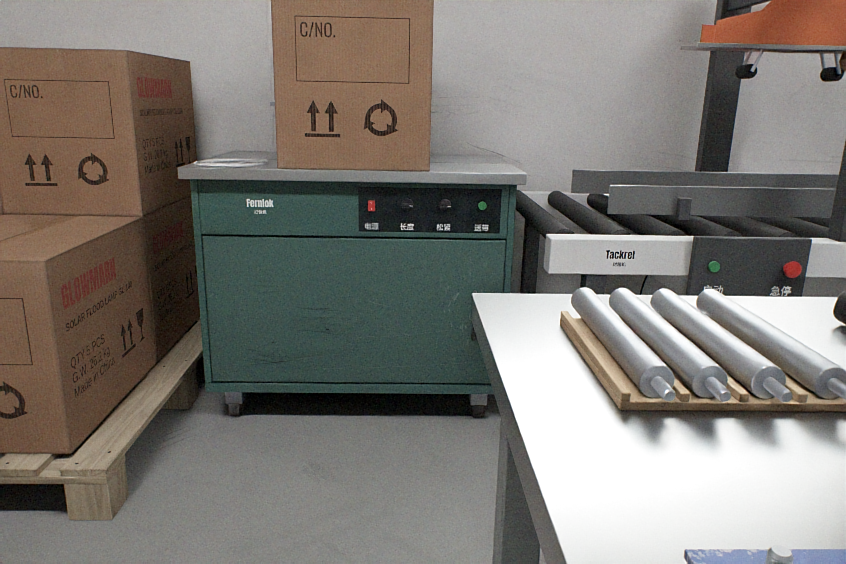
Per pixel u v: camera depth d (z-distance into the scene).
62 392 1.452
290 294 1.813
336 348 1.859
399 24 1.607
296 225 1.763
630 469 0.333
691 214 1.785
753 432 0.374
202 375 2.246
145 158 1.899
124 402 1.749
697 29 2.391
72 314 1.487
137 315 1.855
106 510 1.464
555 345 0.502
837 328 0.554
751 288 1.590
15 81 1.781
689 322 0.490
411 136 1.681
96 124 1.815
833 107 2.478
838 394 0.391
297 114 1.659
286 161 1.690
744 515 0.298
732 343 0.436
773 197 1.778
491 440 1.855
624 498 0.309
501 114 2.455
